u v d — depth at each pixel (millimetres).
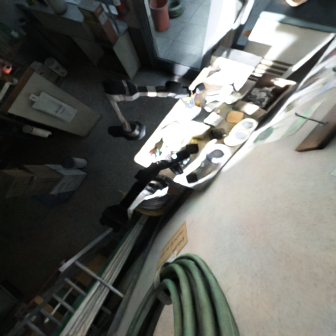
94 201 1742
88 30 1217
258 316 154
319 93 297
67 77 1928
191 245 427
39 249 1856
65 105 1288
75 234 1766
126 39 1330
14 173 1120
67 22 1214
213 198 555
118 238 1654
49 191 1448
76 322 462
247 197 344
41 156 1936
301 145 281
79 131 1664
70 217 1794
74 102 1372
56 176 1379
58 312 837
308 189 212
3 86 933
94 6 1010
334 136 241
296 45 544
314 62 675
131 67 1605
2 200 2024
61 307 876
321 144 241
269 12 489
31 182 1207
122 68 1727
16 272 1906
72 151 1844
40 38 1538
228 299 199
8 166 2039
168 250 577
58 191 1524
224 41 1004
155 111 1656
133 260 1228
